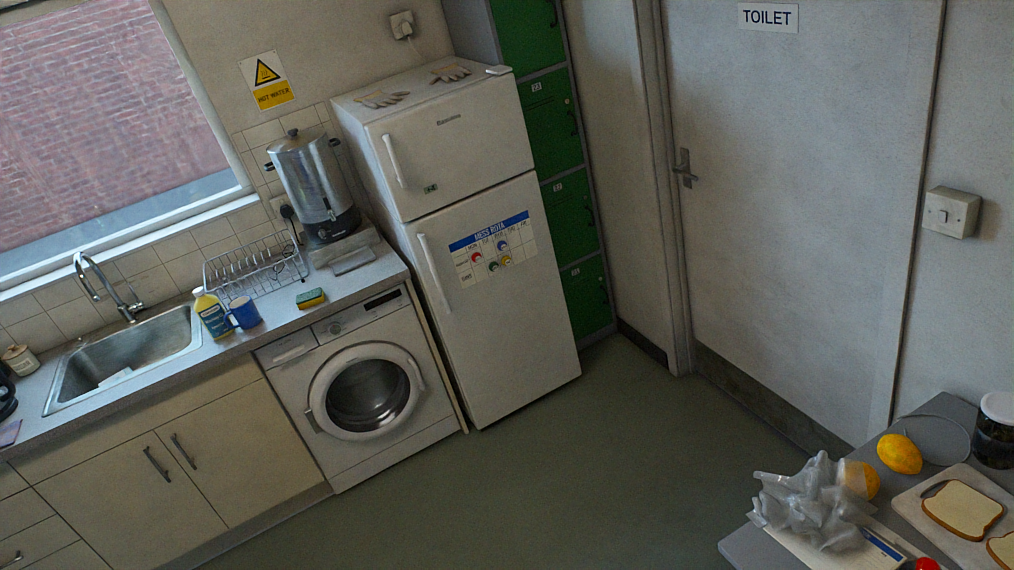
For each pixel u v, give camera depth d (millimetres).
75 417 1961
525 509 2350
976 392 1416
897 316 1510
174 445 2182
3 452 1905
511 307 2507
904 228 1388
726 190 2032
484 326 2486
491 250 2356
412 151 2067
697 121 2015
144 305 2436
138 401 2064
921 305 1451
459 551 2266
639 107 2112
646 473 2353
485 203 2265
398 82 2395
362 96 2343
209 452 2251
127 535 2242
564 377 2795
